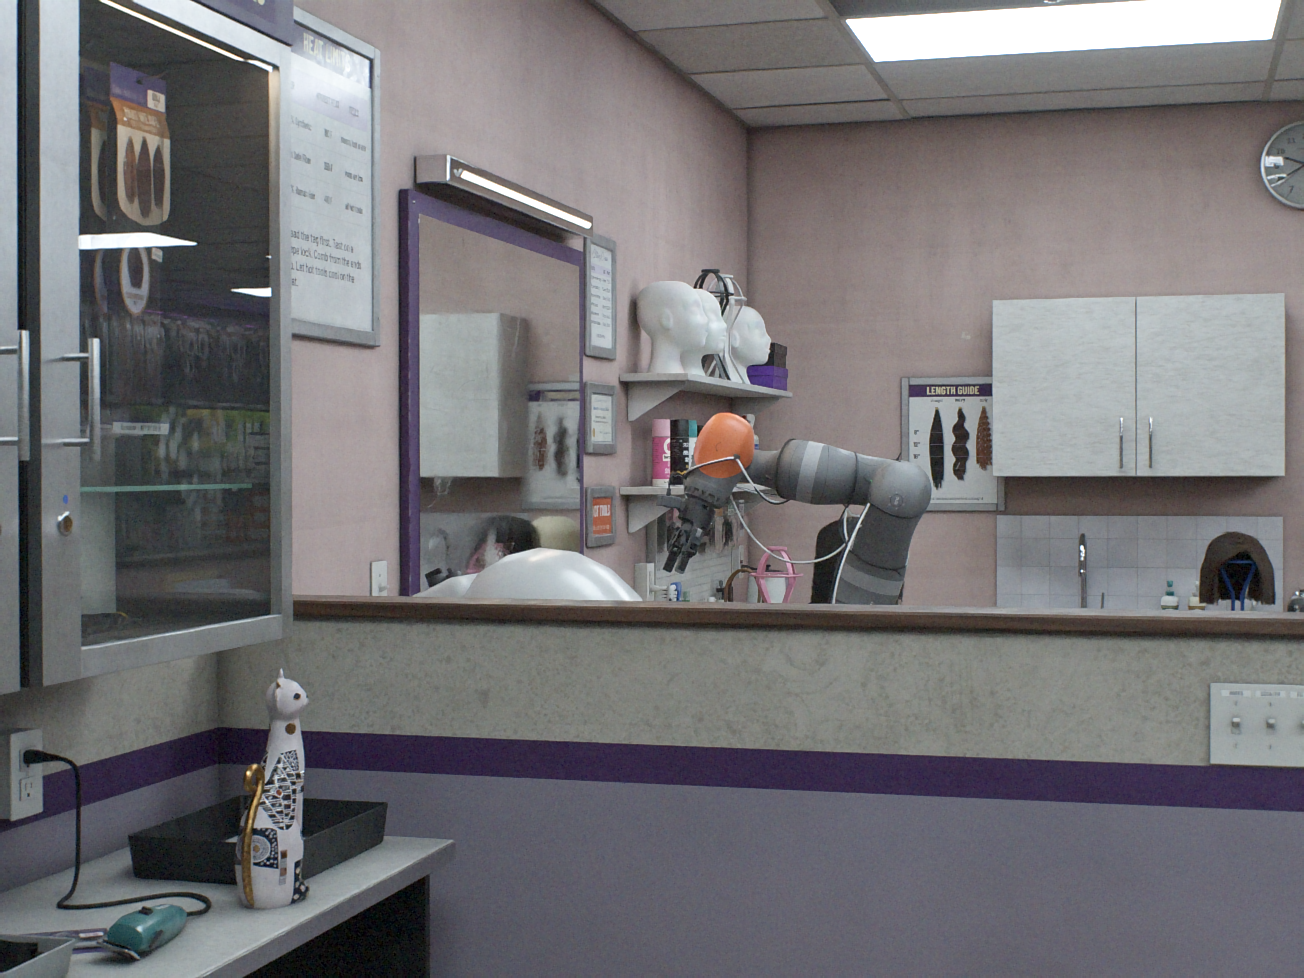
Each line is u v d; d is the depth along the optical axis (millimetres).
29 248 2055
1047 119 6572
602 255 5078
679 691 2821
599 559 5073
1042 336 6281
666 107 5750
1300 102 6343
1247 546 6045
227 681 3025
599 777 2857
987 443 6637
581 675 2862
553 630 2874
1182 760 2624
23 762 2440
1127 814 2646
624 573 5307
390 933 2825
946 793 2714
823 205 6791
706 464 4073
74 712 2630
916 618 2708
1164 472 6179
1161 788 2633
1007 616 2673
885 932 2741
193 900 2419
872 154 6741
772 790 2784
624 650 2843
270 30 2570
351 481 3529
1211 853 2615
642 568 5398
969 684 2703
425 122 3879
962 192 6656
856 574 4066
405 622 2940
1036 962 2682
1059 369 6267
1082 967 2664
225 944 2197
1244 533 6400
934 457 6688
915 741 2725
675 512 5542
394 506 3726
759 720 2788
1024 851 2685
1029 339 6292
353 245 3522
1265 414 6090
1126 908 2647
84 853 2653
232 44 2474
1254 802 2599
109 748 2717
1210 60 5713
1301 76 5952
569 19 4814
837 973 2761
